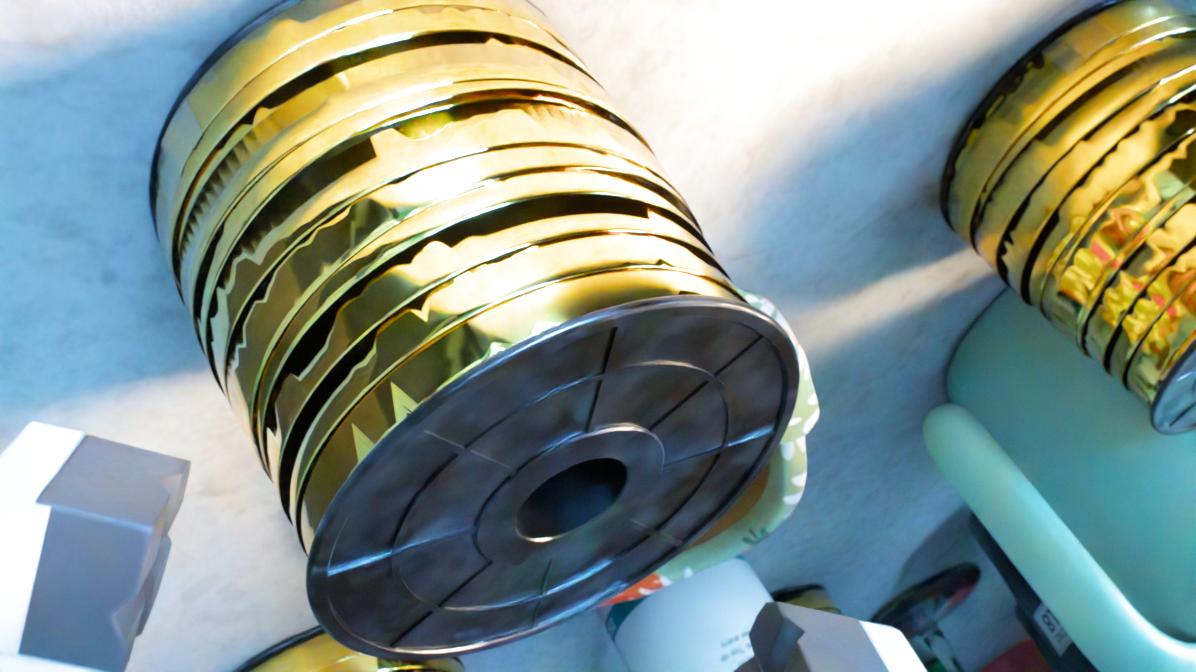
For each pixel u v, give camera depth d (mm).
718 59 264
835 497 481
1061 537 347
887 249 359
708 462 205
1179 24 313
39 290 222
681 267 175
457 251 168
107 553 98
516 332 159
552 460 178
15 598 96
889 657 119
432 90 185
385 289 168
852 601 590
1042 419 400
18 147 199
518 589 205
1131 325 300
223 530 302
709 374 182
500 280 164
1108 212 299
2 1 180
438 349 161
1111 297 303
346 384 166
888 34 286
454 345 160
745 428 202
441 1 202
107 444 108
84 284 226
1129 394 379
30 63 189
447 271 166
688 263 178
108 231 220
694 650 390
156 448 268
